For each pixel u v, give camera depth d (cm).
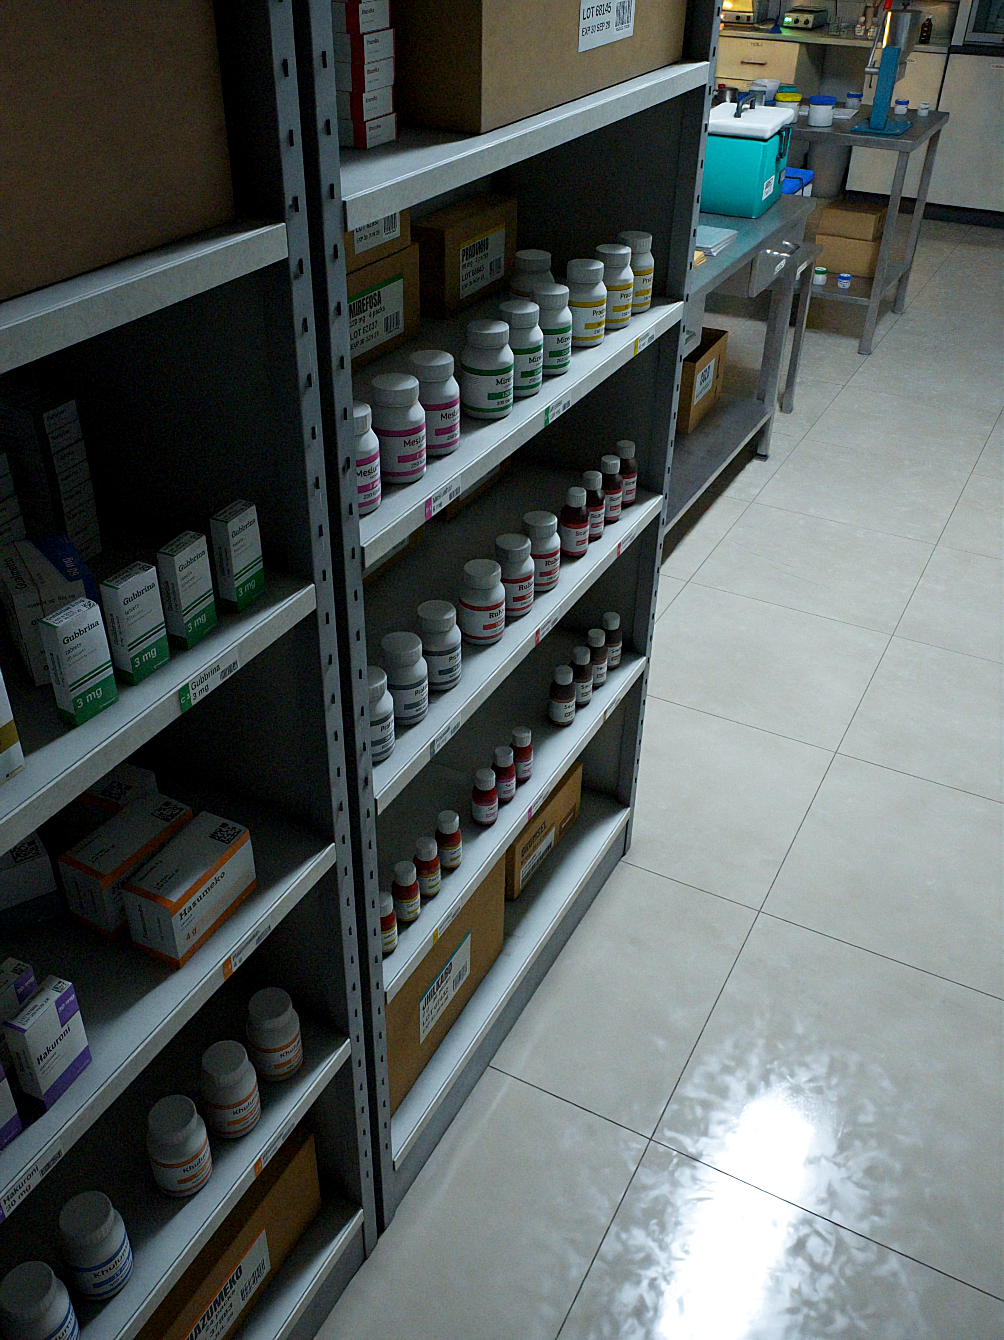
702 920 246.6
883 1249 190.1
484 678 165.2
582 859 240.3
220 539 109.6
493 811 189.8
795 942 242.2
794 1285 185.0
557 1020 225.0
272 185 98.3
